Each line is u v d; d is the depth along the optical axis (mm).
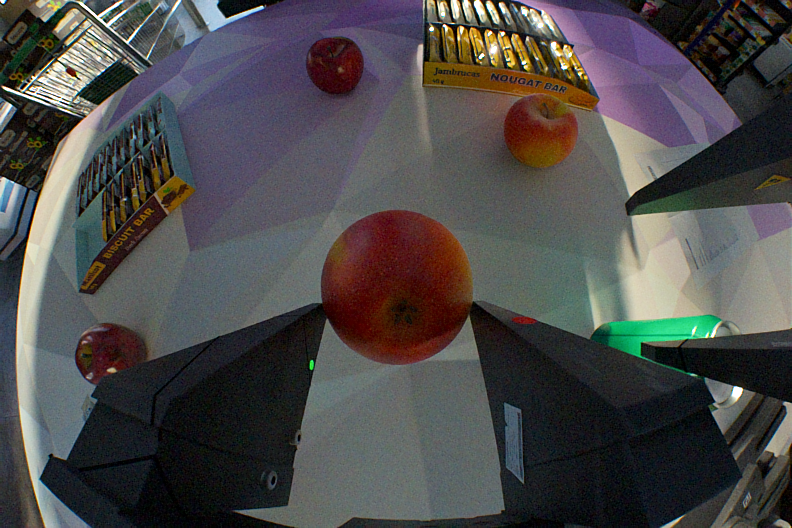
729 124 269
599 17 361
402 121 273
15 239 1178
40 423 187
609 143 255
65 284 253
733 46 873
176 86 350
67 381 209
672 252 212
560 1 376
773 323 165
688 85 298
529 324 74
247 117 296
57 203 311
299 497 175
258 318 222
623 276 211
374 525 52
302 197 253
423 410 194
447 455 182
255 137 283
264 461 56
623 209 230
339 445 189
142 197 233
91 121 379
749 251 199
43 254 278
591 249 221
